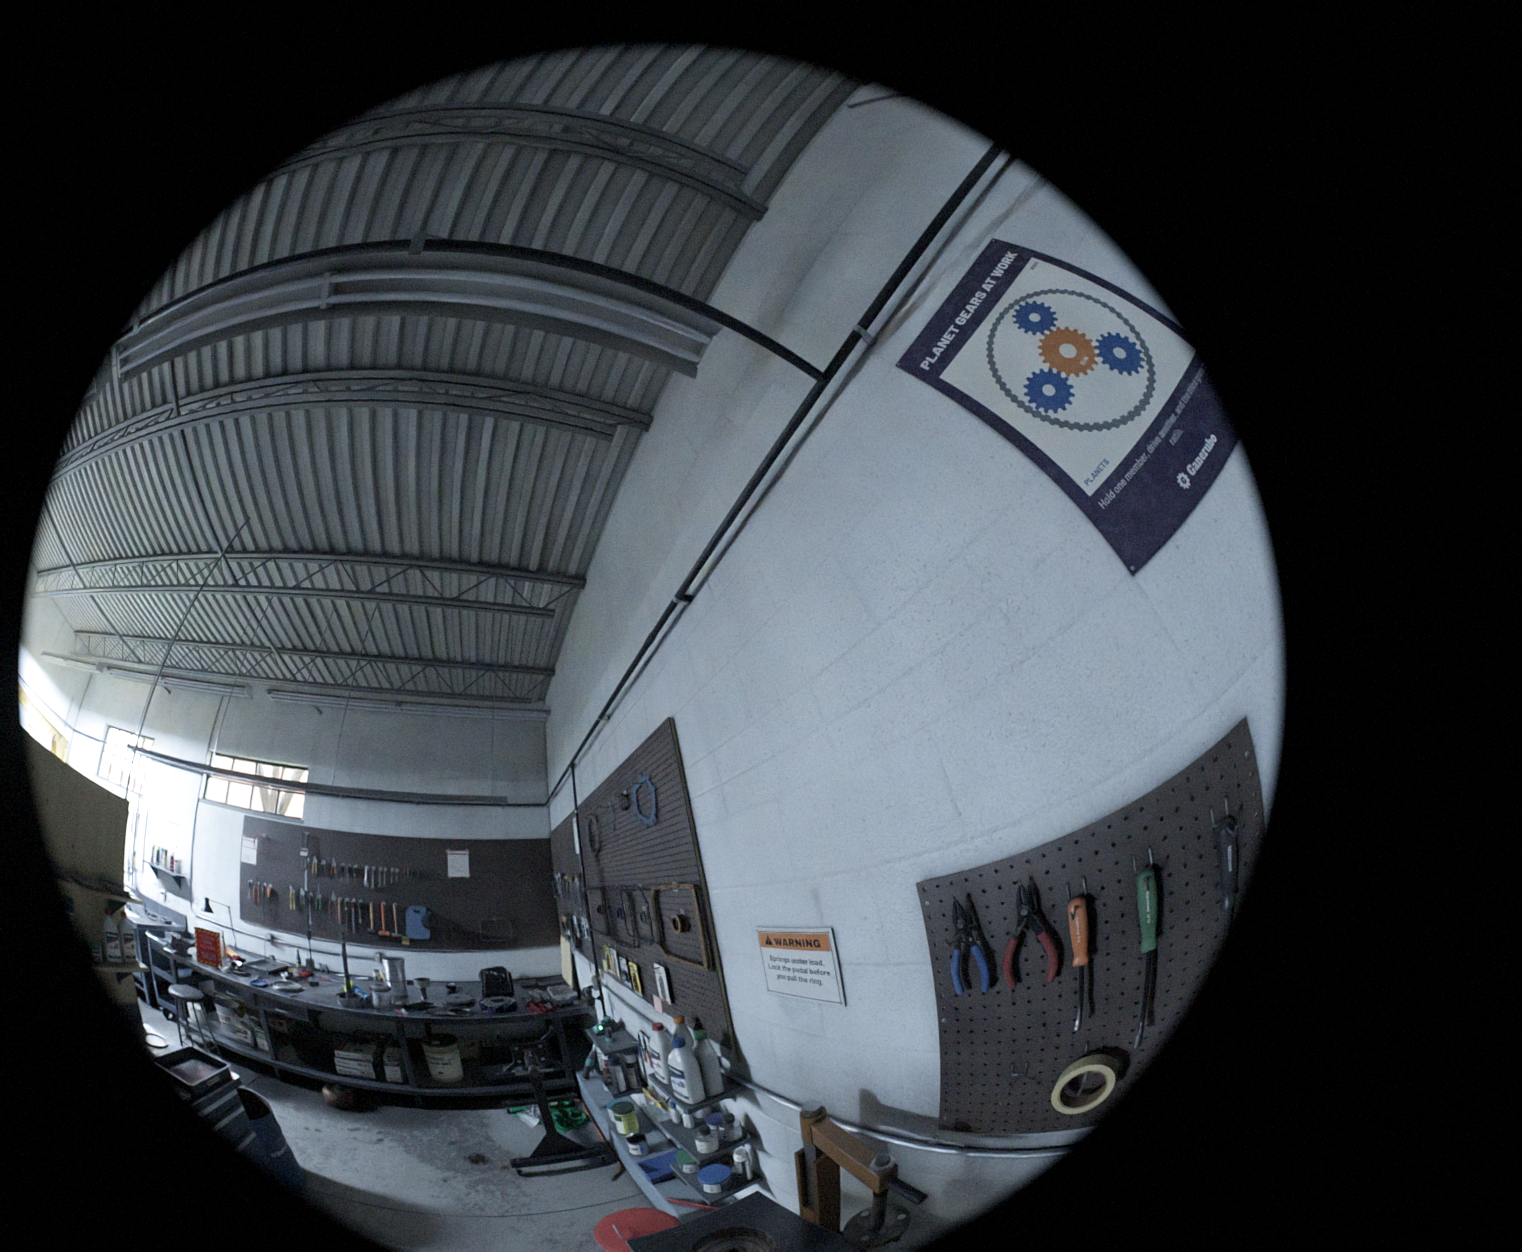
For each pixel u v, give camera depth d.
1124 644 0.192
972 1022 0.238
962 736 0.421
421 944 2.439
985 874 0.324
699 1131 0.510
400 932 2.409
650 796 1.368
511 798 3.658
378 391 0.977
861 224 0.374
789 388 0.773
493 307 0.620
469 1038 2.077
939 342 0.361
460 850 3.121
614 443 1.860
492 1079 1.435
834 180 0.340
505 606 2.344
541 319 0.685
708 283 1.106
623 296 0.664
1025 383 0.245
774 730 0.820
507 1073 0.990
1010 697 0.354
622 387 1.593
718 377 1.115
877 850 0.528
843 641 0.655
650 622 1.542
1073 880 0.200
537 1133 1.006
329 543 1.890
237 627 2.096
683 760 1.200
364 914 2.329
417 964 2.318
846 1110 0.340
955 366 0.351
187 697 2.101
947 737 0.444
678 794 1.170
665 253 0.947
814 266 0.585
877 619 0.584
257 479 1.225
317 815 2.585
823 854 0.638
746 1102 0.592
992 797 0.360
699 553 1.198
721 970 0.857
